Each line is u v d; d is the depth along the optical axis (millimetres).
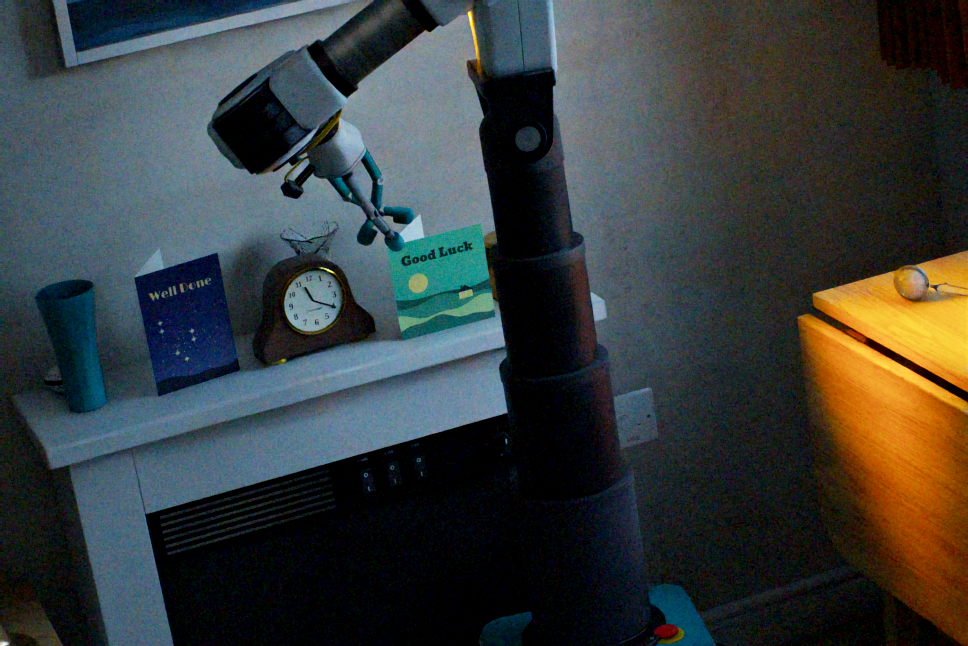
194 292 3425
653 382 3903
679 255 3861
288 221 3616
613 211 3800
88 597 3515
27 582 3545
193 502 3440
